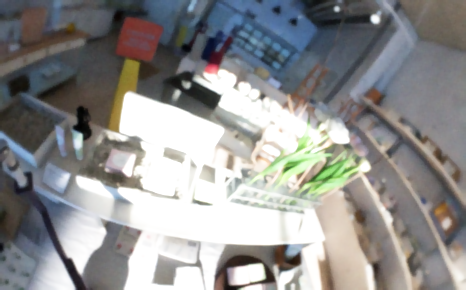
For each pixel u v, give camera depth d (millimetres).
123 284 370
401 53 1706
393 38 1605
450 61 835
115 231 493
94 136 517
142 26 750
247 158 2438
